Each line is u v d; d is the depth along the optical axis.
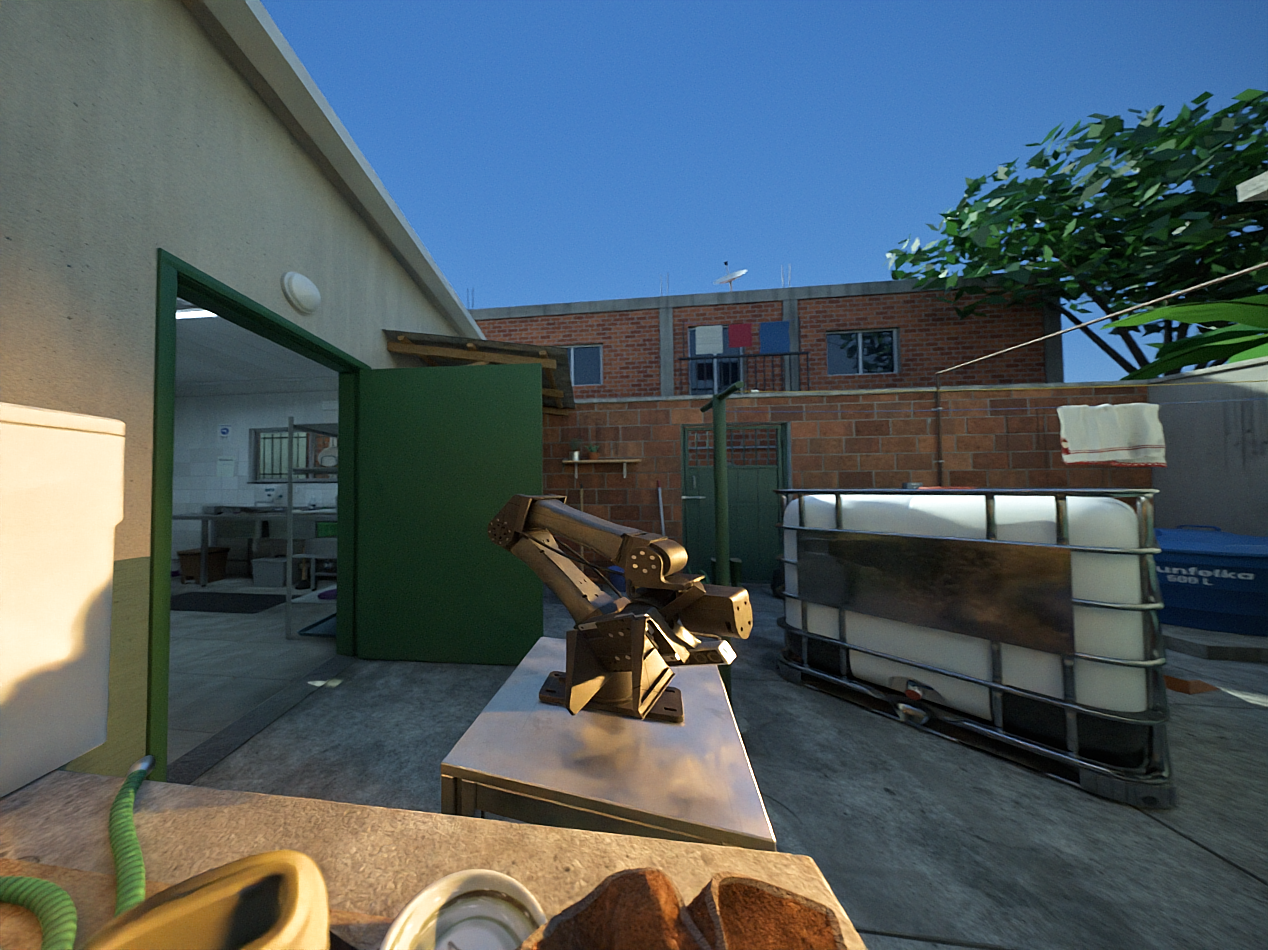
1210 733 1.438
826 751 1.347
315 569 3.531
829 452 3.500
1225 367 2.783
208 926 0.131
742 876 0.252
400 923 0.230
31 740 0.362
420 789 1.182
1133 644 1.143
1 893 0.256
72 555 0.391
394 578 2.080
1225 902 0.853
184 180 1.216
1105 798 1.139
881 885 0.892
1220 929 0.801
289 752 1.351
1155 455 1.477
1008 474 3.306
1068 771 1.248
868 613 1.577
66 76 0.941
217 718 1.554
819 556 1.720
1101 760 1.191
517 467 2.030
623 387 7.601
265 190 1.525
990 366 6.757
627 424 3.749
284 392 4.246
